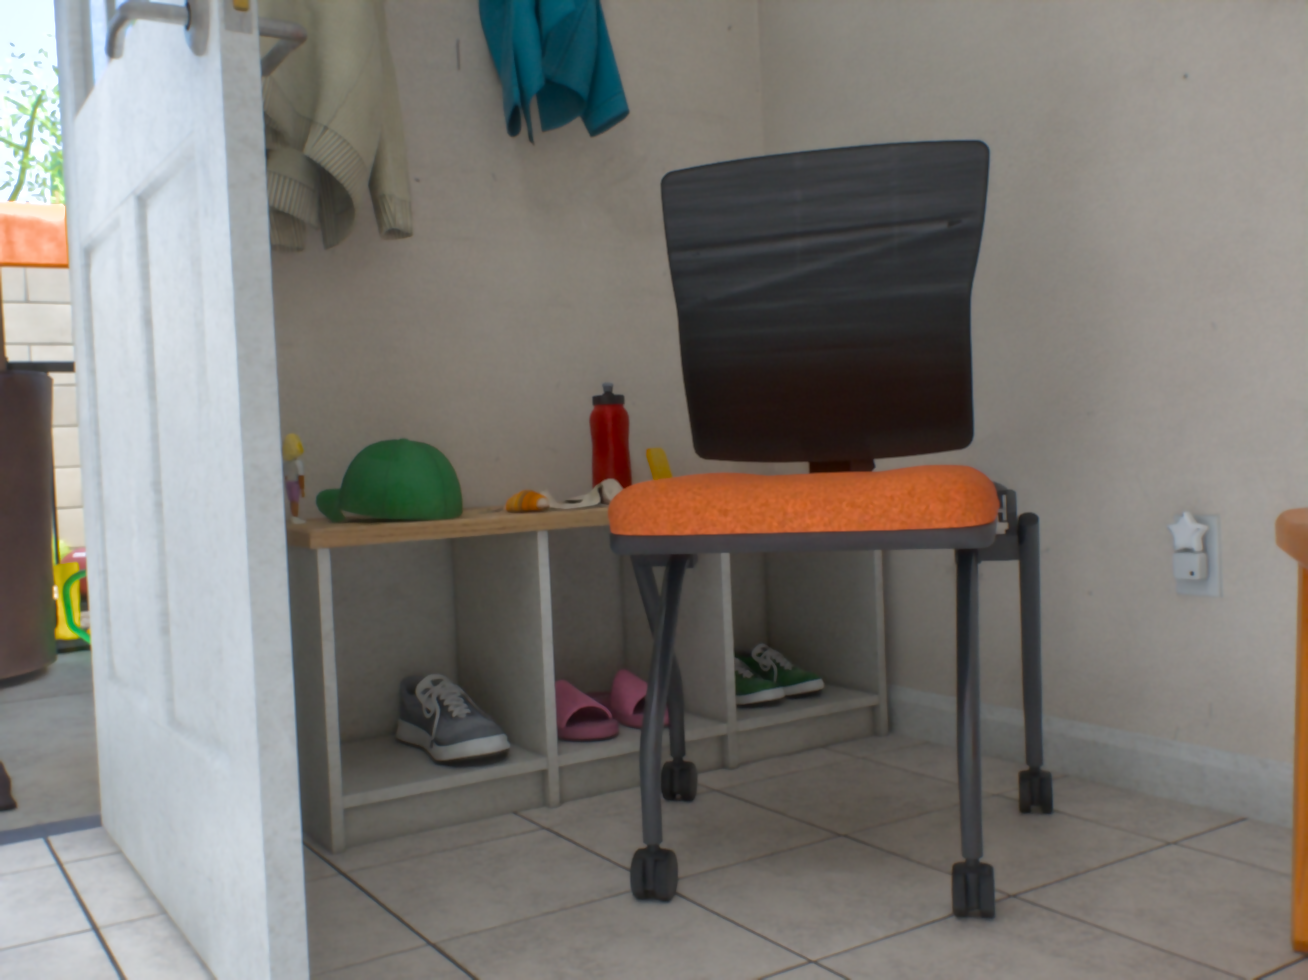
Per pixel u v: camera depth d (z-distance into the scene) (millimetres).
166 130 1290
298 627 1825
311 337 2076
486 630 2088
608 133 2376
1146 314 1840
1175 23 1775
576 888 1575
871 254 1720
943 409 1717
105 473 1721
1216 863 1565
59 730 2667
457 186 2212
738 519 1403
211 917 1316
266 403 1125
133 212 1454
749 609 2538
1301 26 1624
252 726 1134
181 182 1284
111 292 1610
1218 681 1775
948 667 2213
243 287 1114
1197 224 1763
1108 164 1880
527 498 1946
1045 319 1994
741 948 1366
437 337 2194
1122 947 1325
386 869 1677
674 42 2454
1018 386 2047
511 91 2076
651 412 2432
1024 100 2005
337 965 1366
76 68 1764
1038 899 1472
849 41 2337
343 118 1874
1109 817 1768
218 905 1287
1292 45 1636
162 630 1463
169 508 1391
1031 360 2022
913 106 2210
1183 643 1819
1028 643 1731
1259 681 1723
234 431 1130
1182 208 1782
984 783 1966
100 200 1625
